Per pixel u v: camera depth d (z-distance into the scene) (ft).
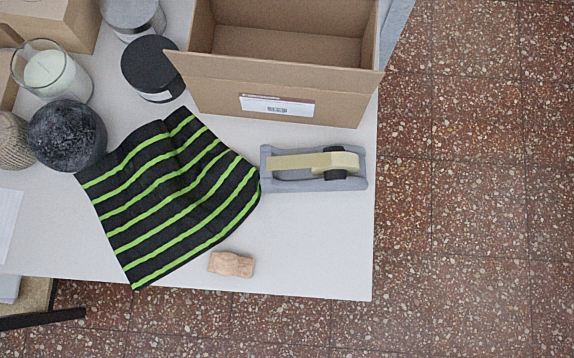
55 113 1.867
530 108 4.914
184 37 2.262
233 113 2.123
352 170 1.957
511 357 4.344
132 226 2.019
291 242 2.035
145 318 4.415
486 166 4.767
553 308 4.447
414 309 4.441
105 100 2.186
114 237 2.020
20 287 3.712
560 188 4.716
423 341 4.375
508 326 4.408
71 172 1.991
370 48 1.895
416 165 4.768
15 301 3.687
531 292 4.480
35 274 2.001
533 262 4.546
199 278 1.999
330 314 4.428
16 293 3.594
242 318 4.418
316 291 1.988
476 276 4.514
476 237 4.600
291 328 4.398
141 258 2.002
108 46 2.250
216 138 2.136
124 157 2.035
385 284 4.494
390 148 4.809
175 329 4.393
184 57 1.564
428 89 4.960
